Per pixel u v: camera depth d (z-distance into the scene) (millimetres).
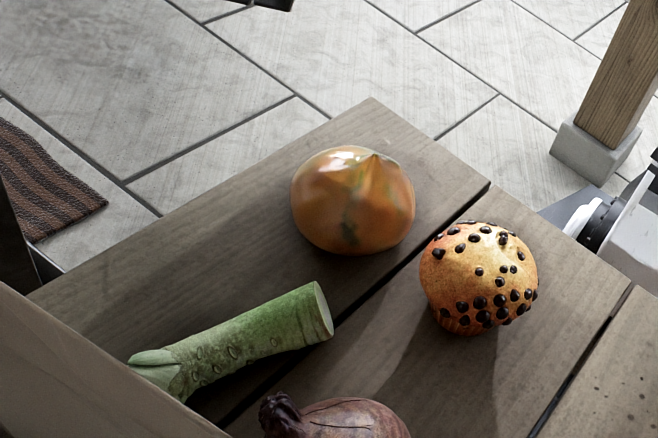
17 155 1179
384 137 498
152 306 356
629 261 720
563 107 1868
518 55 1955
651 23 1406
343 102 1569
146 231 382
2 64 1300
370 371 376
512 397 397
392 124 510
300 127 1472
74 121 1276
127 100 1351
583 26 2198
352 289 405
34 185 1156
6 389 185
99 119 1299
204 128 1375
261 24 1643
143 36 1478
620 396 425
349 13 1797
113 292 353
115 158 1256
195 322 358
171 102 1388
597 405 414
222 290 375
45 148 1217
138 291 358
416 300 417
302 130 1468
